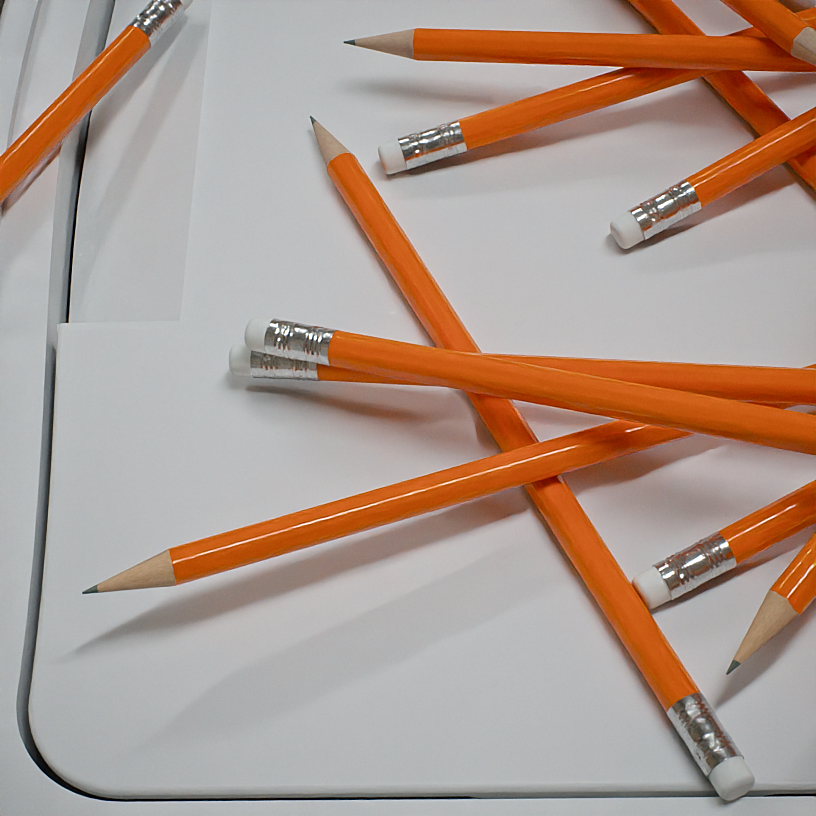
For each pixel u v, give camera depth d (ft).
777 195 1.397
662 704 1.153
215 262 1.391
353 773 1.153
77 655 1.210
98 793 1.160
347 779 1.151
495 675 1.185
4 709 1.189
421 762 1.154
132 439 1.304
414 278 1.341
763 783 1.134
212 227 1.410
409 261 1.350
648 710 1.166
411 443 1.289
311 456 1.288
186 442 1.300
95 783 1.159
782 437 1.160
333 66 1.500
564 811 1.129
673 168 1.418
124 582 1.167
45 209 1.428
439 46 1.426
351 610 1.217
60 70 1.512
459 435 1.291
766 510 1.204
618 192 1.407
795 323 1.329
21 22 1.532
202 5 1.553
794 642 1.187
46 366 1.348
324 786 1.149
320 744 1.165
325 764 1.157
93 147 1.517
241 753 1.164
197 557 1.170
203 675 1.197
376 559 1.238
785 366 1.308
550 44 1.406
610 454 1.232
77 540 1.260
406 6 1.534
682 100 1.457
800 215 1.385
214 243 1.401
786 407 1.262
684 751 1.149
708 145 1.429
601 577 1.194
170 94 1.509
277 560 1.242
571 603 1.211
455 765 1.152
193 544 1.176
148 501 1.274
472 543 1.241
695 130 1.439
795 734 1.151
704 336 1.327
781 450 1.269
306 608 1.220
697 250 1.372
